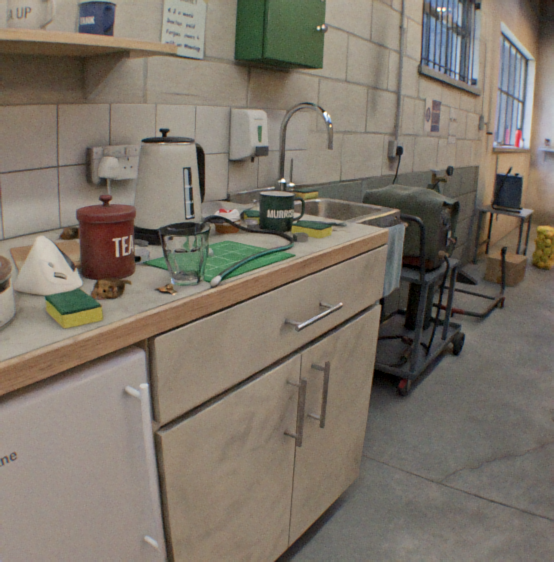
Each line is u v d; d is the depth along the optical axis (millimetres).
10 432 555
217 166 1627
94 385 657
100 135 1237
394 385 2394
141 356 722
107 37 972
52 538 629
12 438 558
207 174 1598
